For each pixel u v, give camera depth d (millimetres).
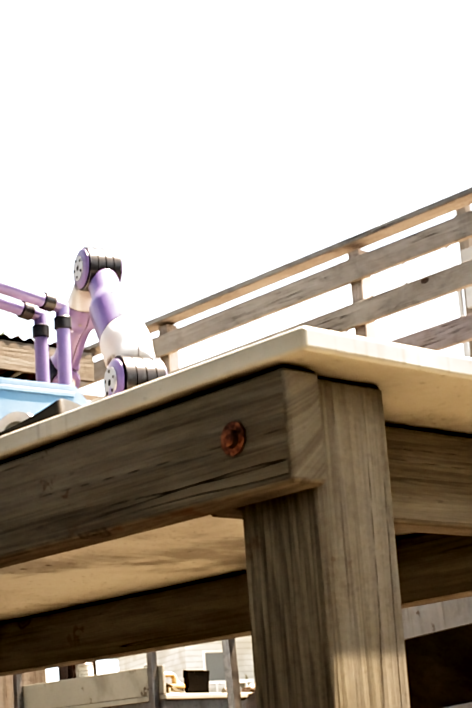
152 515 1280
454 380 1286
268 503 1237
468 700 4277
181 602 2390
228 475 1217
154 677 5429
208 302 9976
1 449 1440
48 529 1383
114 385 2152
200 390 1258
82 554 2052
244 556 2169
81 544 1382
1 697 7554
